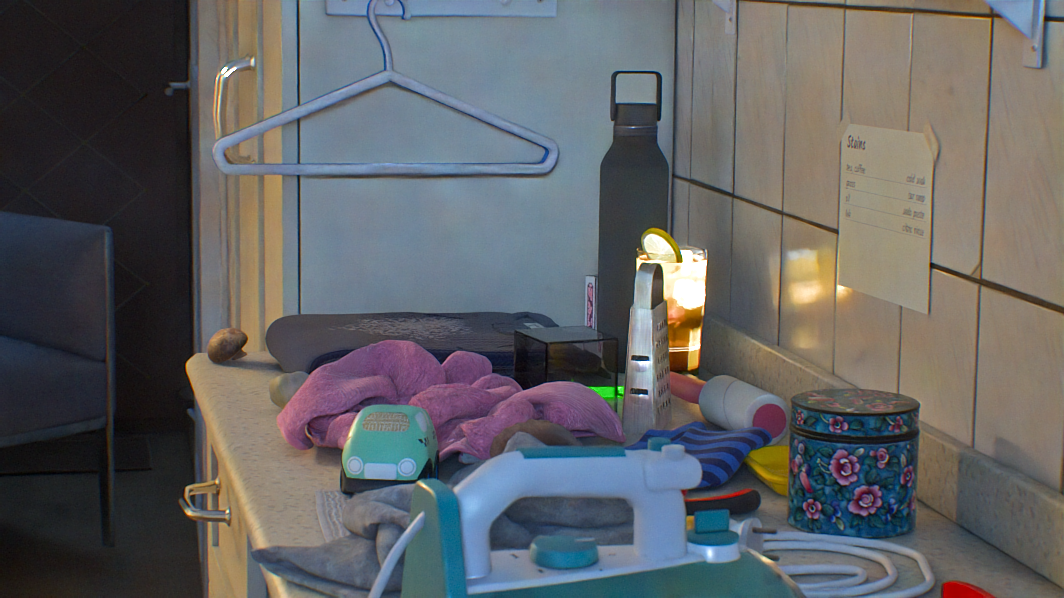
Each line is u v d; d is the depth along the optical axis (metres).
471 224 2.494
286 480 1.852
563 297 2.530
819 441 1.684
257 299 2.740
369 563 1.520
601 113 2.507
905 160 1.861
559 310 2.532
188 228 6.086
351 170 2.404
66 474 5.647
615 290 2.326
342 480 1.776
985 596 1.482
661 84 2.324
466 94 2.470
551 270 2.522
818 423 1.684
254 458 1.931
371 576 1.507
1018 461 1.663
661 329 2.066
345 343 2.196
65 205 5.995
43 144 5.957
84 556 4.880
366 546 1.545
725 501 1.743
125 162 6.013
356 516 1.571
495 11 2.455
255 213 2.741
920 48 1.827
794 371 2.094
